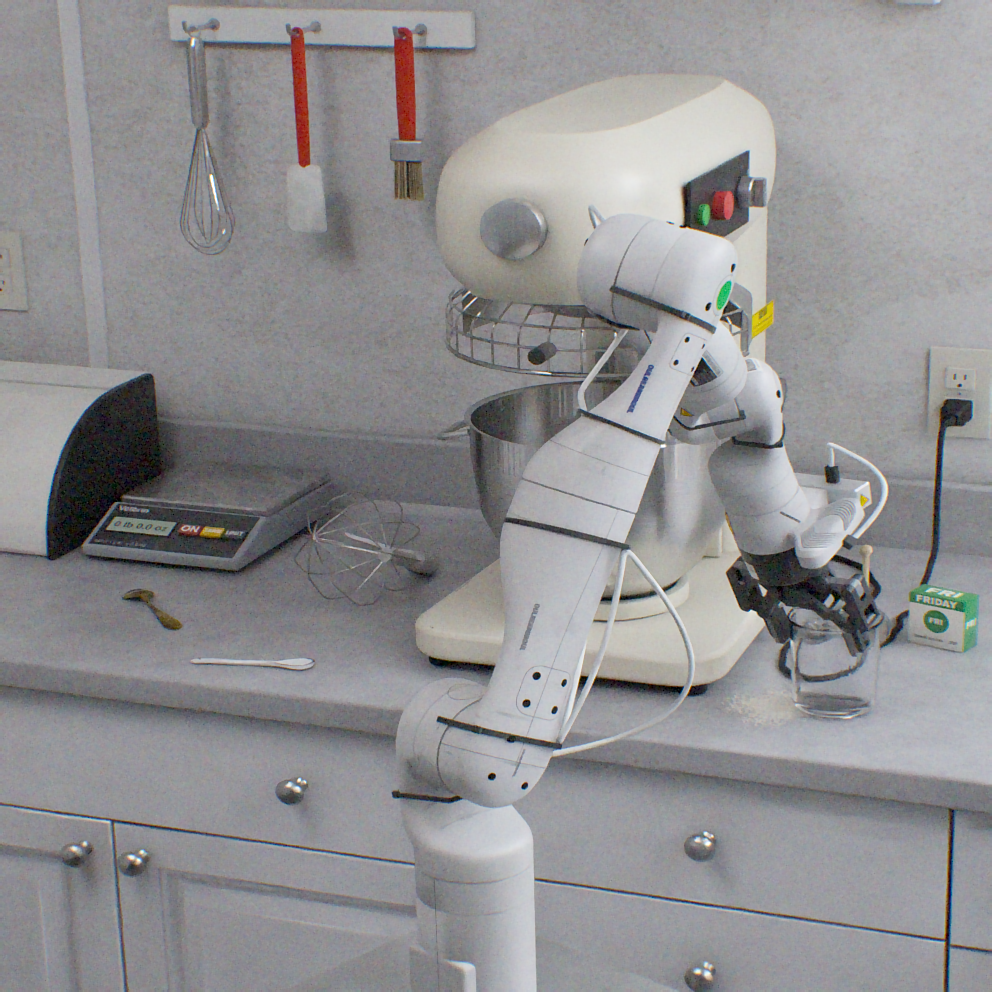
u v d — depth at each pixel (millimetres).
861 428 2888
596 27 2842
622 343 2538
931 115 2739
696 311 1898
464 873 1953
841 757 2343
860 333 2851
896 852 2368
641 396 1900
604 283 1913
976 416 2829
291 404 3151
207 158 2993
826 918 2419
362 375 3101
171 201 3116
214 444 3186
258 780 2607
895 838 2363
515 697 1905
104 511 3051
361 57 2959
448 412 3075
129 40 3062
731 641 2521
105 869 2721
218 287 3133
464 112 2935
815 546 2258
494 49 2895
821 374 2884
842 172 2796
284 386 3146
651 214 2320
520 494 1929
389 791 2553
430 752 1927
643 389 1900
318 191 2961
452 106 2938
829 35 2750
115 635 2706
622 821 2465
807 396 2899
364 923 2626
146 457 3132
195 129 3070
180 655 2642
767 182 2493
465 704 1928
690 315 1891
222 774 2621
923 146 2754
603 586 1936
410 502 3111
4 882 2779
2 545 2982
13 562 2955
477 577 2722
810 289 2855
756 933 2452
